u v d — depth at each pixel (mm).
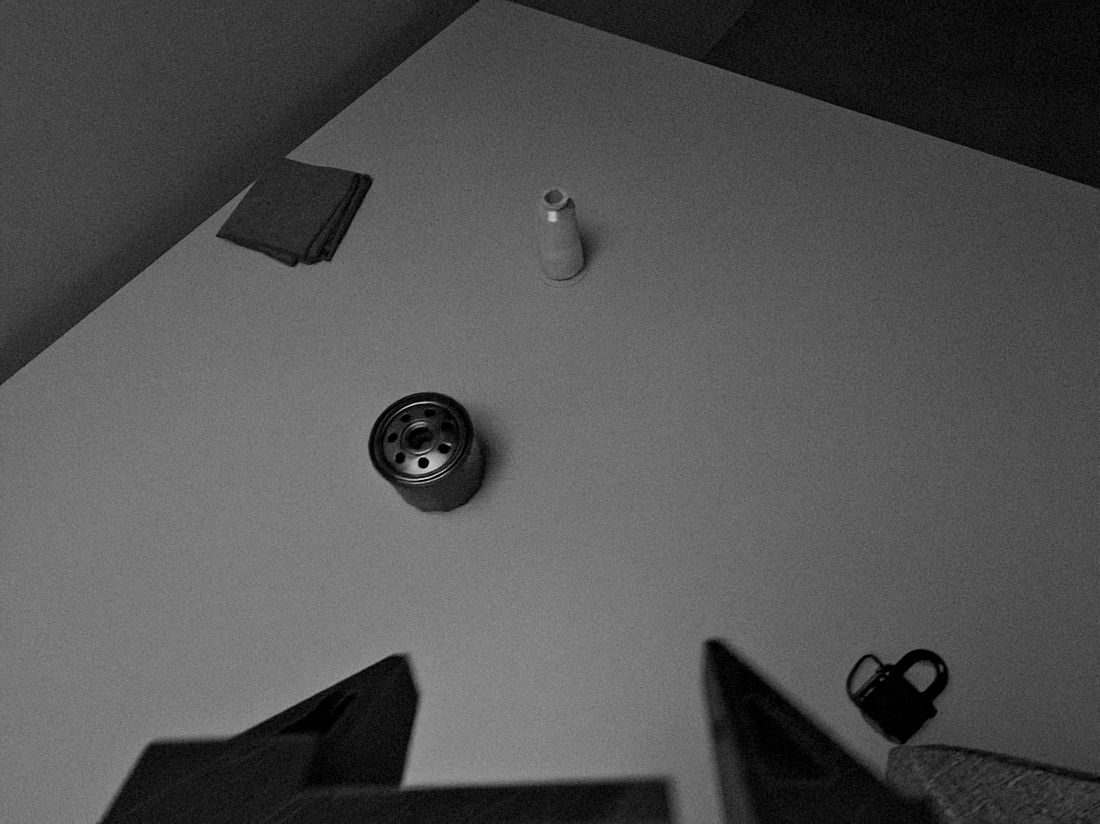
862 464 604
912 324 674
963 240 721
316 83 981
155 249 898
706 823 479
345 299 776
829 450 615
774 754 127
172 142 846
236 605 601
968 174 769
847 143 817
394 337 739
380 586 596
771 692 127
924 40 2068
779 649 533
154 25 763
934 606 537
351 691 128
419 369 713
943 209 746
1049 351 642
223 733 547
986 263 703
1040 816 310
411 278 782
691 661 536
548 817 86
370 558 610
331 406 701
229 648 582
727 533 586
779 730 123
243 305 789
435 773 515
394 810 89
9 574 642
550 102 921
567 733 519
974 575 545
